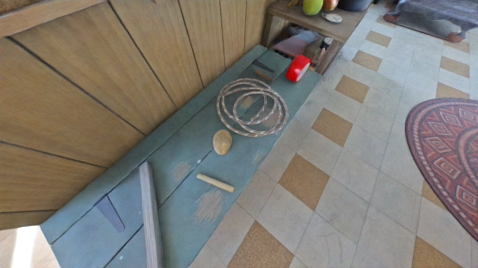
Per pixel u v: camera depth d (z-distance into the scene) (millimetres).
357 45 1485
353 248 699
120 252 336
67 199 384
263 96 568
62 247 339
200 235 355
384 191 824
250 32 630
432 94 1184
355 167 886
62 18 216
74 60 251
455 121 1057
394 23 1688
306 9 554
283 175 855
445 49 1482
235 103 537
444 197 811
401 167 892
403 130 1017
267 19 655
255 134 477
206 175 422
